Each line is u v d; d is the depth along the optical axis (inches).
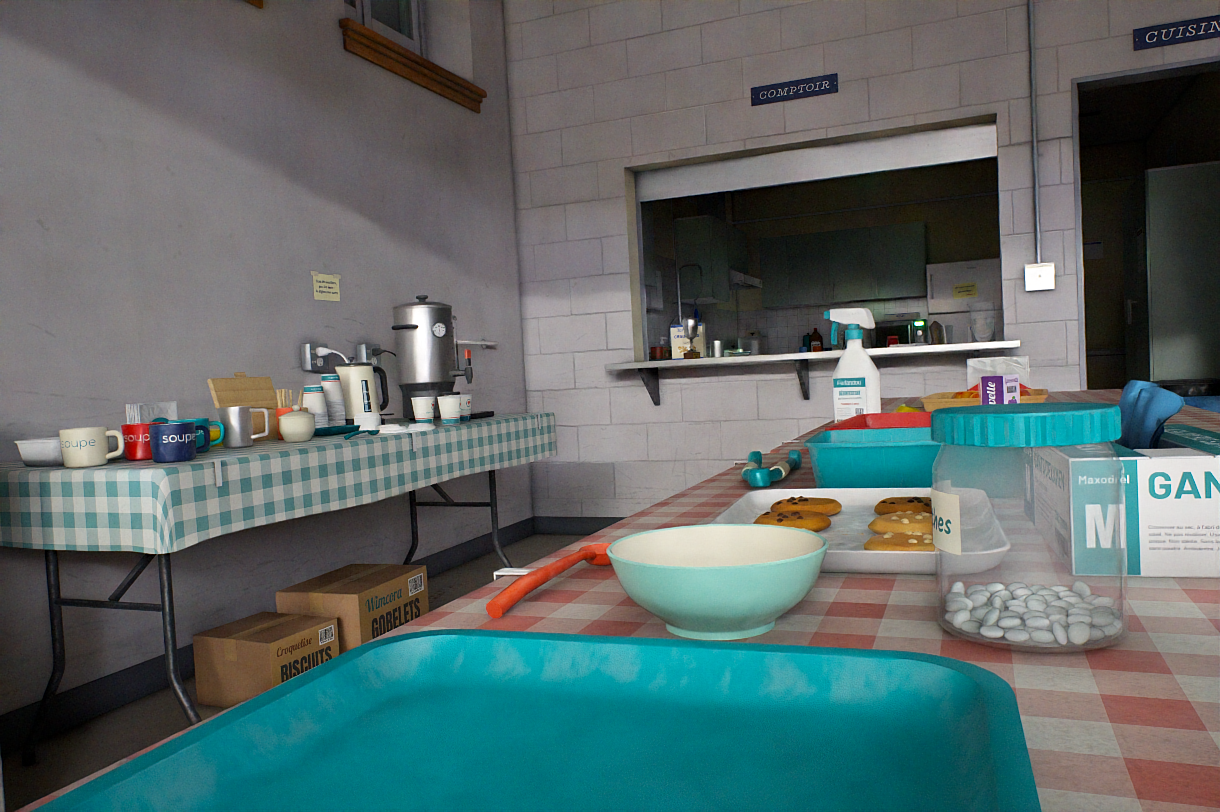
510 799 12.12
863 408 67.34
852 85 169.99
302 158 134.79
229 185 121.33
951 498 17.93
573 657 16.43
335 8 143.15
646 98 184.92
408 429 108.90
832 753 13.00
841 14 169.96
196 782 12.46
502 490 187.64
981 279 316.76
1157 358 229.65
